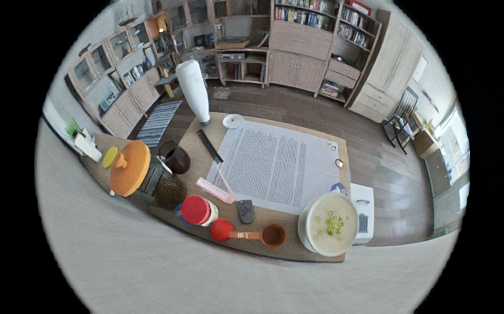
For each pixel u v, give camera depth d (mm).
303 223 320
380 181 1255
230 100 1863
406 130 1138
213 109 1777
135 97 1409
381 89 1161
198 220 248
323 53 1210
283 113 1723
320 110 1787
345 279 128
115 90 1121
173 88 1905
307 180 386
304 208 332
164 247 140
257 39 1488
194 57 1652
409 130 1150
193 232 321
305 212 331
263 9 858
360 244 950
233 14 1088
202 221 256
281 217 341
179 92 2033
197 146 445
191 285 77
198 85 321
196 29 1333
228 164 412
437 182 846
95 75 503
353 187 838
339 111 1811
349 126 1663
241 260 217
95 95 767
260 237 280
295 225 330
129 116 1432
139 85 1385
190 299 56
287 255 294
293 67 1581
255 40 1511
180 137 1561
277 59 1530
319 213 273
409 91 859
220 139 456
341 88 1829
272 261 257
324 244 241
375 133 1639
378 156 1430
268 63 1622
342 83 1501
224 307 59
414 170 1304
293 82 1940
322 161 415
